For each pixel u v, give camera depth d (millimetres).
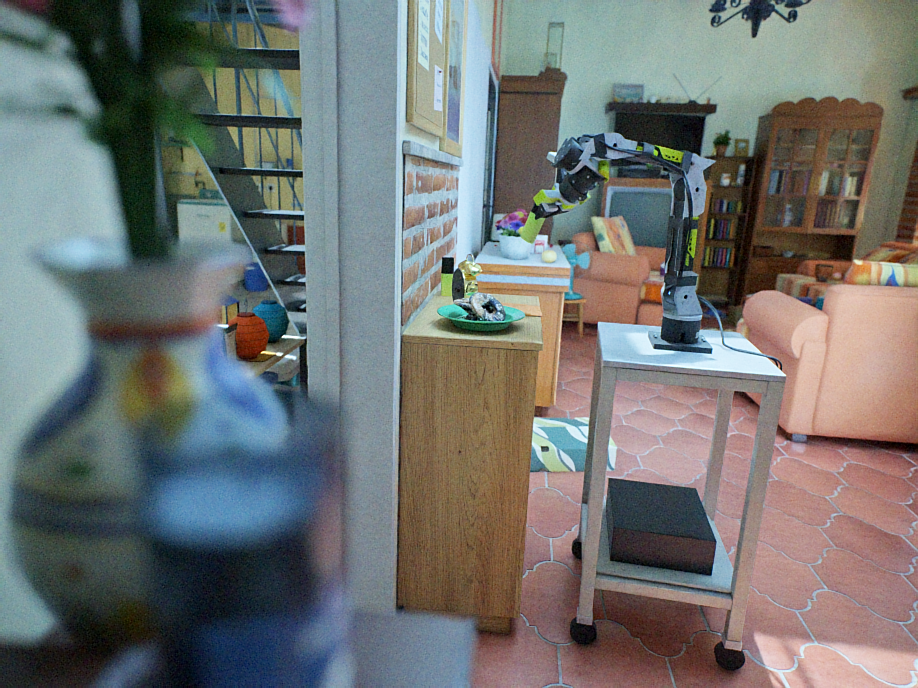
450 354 1501
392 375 1450
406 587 1673
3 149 337
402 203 1421
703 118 6028
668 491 1831
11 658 247
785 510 2399
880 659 1661
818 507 2434
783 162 5854
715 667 1603
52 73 368
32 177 357
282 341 2613
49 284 374
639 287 4962
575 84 6250
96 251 312
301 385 2729
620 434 3059
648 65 6138
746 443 3014
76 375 284
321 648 192
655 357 1498
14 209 346
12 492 268
